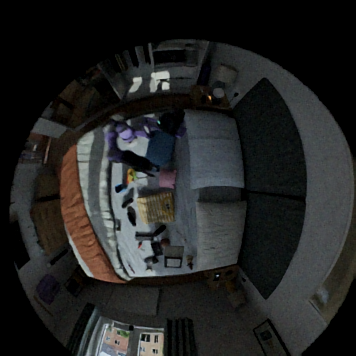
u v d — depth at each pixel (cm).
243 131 53.9
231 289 98.5
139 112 85.6
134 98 67.4
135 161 30.1
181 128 31.2
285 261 38.4
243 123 49.1
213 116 48.9
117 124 24.7
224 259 80.7
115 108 72.8
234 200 79.6
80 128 65.5
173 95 80.5
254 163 57.0
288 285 34.9
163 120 22.7
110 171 62.3
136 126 54.1
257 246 67.3
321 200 17.2
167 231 81.0
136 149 60.8
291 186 32.4
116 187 60.0
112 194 67.6
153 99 79.7
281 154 31.8
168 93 76.2
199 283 169.4
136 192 70.0
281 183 38.9
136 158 29.8
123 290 139.7
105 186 58.0
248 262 79.6
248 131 48.8
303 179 23.5
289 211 36.6
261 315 50.9
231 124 51.4
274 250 48.8
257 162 53.6
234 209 70.6
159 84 54.7
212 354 39.4
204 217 70.4
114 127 22.9
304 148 18.3
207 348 49.9
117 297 121.0
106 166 53.1
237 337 55.4
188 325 82.9
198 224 73.7
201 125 49.9
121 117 46.5
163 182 59.7
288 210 37.2
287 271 39.4
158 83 52.1
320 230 18.7
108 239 70.0
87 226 64.3
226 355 33.0
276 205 46.2
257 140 45.0
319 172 14.7
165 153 60.1
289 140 22.5
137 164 31.3
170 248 85.2
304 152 19.5
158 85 56.5
